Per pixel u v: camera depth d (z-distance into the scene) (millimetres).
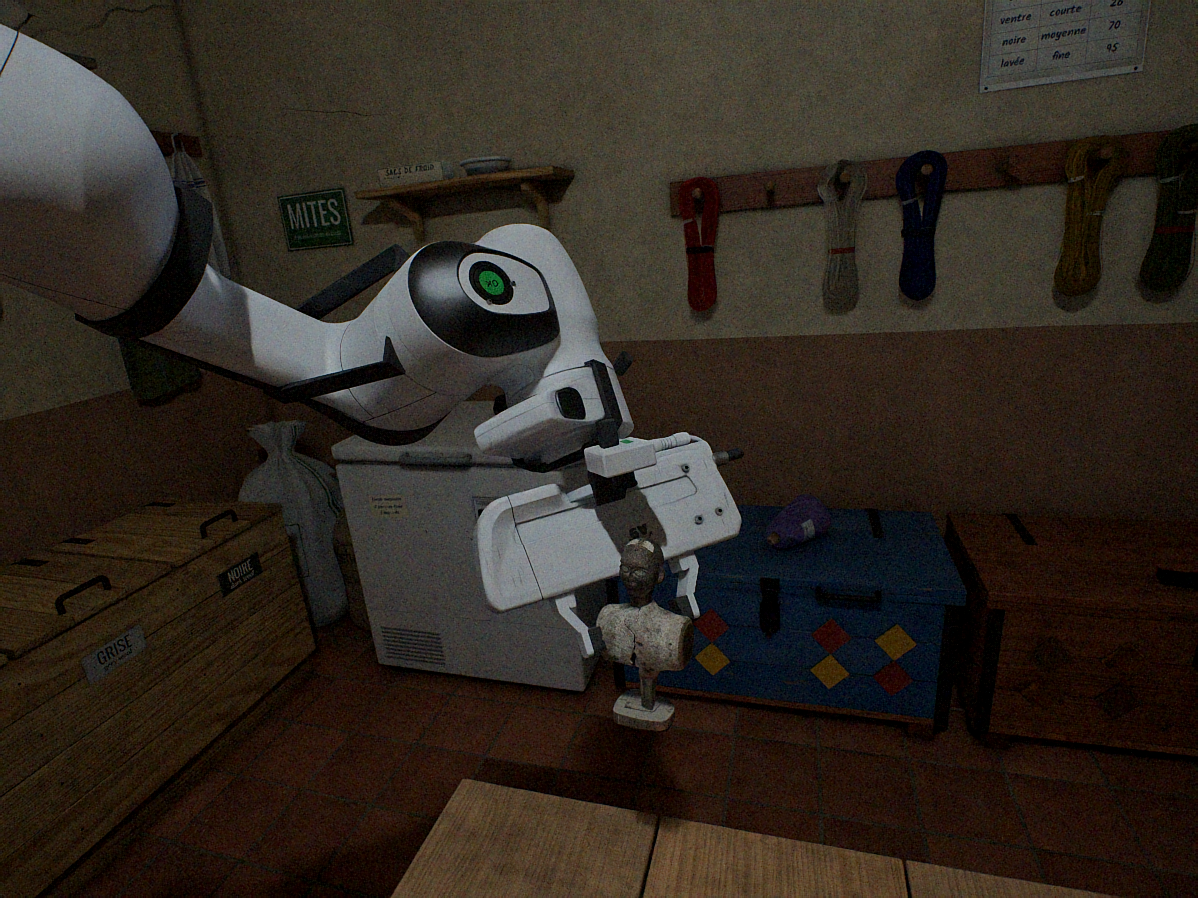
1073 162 1610
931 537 1797
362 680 2162
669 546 466
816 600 1660
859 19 1726
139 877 1503
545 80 2009
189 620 1718
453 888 548
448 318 395
